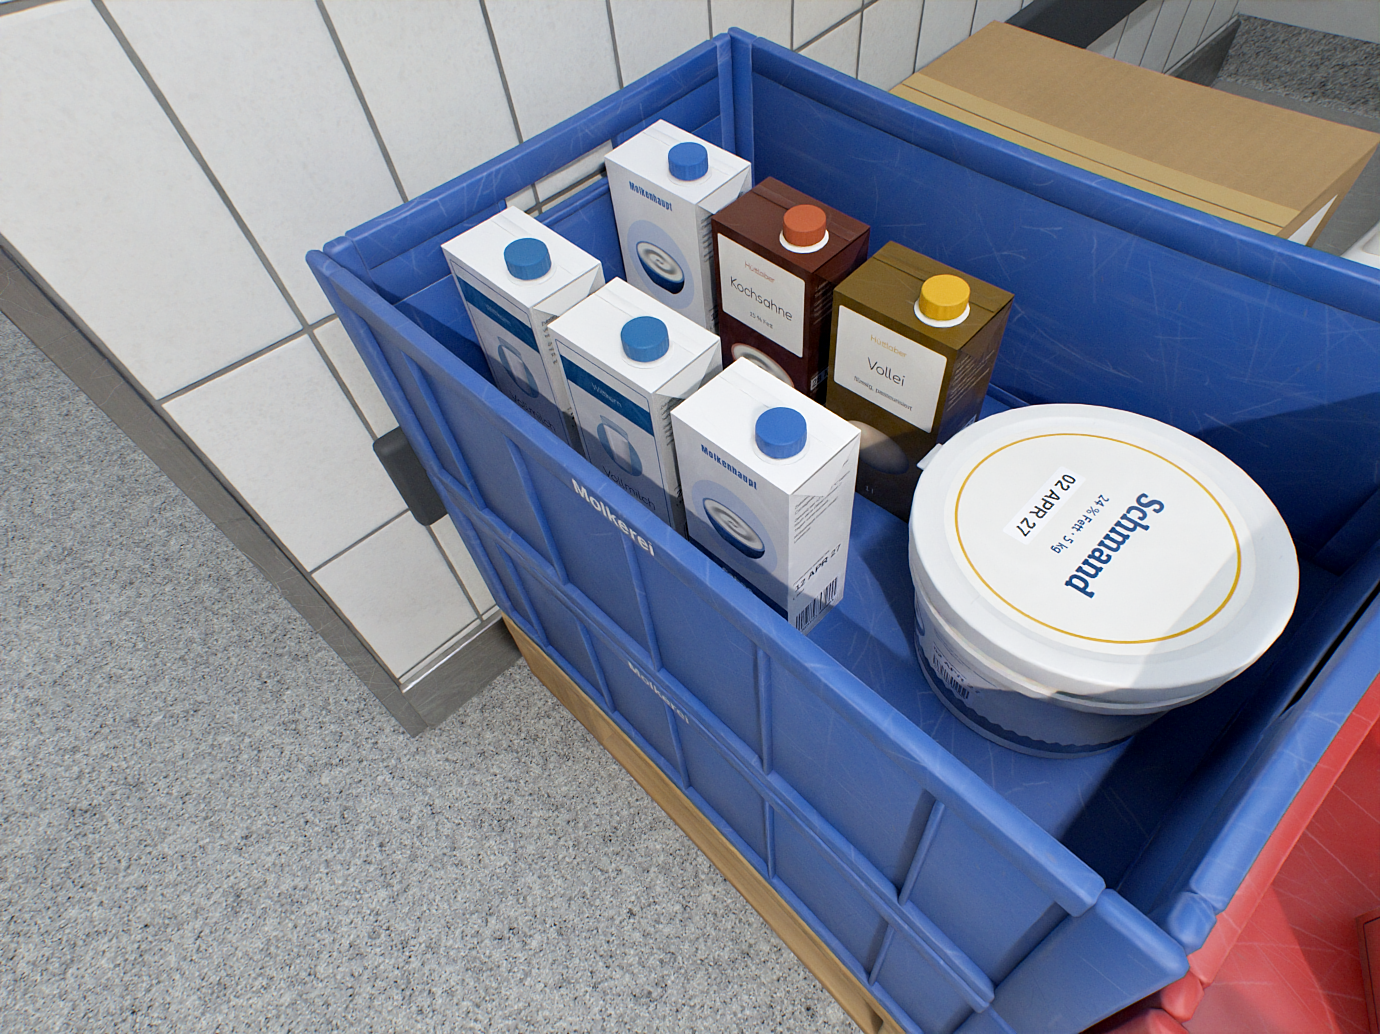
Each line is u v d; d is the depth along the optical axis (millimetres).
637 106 685
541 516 570
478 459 607
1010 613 460
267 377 635
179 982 875
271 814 961
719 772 659
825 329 629
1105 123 827
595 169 742
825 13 851
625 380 524
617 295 566
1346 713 358
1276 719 403
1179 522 491
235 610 1117
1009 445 531
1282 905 546
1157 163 785
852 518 679
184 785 986
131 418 585
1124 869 520
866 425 629
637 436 565
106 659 1085
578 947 865
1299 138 790
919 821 412
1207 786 458
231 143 543
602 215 717
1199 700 579
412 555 835
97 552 1181
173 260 555
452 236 626
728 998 834
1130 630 452
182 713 1037
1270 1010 516
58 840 962
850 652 608
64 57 477
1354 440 566
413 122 611
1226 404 606
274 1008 855
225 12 511
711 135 762
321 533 744
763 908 856
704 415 499
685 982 843
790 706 447
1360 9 1543
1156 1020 352
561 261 589
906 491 647
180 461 622
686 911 878
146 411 588
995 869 380
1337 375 548
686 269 680
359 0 553
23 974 891
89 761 1010
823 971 823
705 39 758
